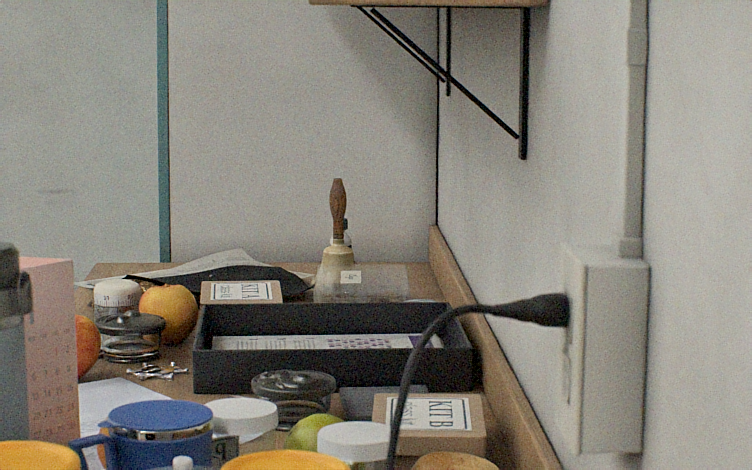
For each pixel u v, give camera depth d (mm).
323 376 1587
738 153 738
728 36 753
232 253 2437
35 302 1314
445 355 1696
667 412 889
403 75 2449
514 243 1564
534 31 1415
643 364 944
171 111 2440
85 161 3393
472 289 1967
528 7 1452
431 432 1418
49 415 1339
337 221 2268
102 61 3357
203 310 1876
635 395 947
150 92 3374
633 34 934
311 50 2434
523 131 1465
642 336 941
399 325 1934
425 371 1698
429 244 2462
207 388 1684
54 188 3400
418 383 1699
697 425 818
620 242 954
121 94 3372
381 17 1448
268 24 2424
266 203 2473
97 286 1974
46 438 1339
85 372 1732
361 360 1691
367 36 2435
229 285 2085
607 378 944
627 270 933
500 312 966
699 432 814
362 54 2440
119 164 3398
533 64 1423
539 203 1393
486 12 1796
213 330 1919
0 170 3387
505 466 1442
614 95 1045
